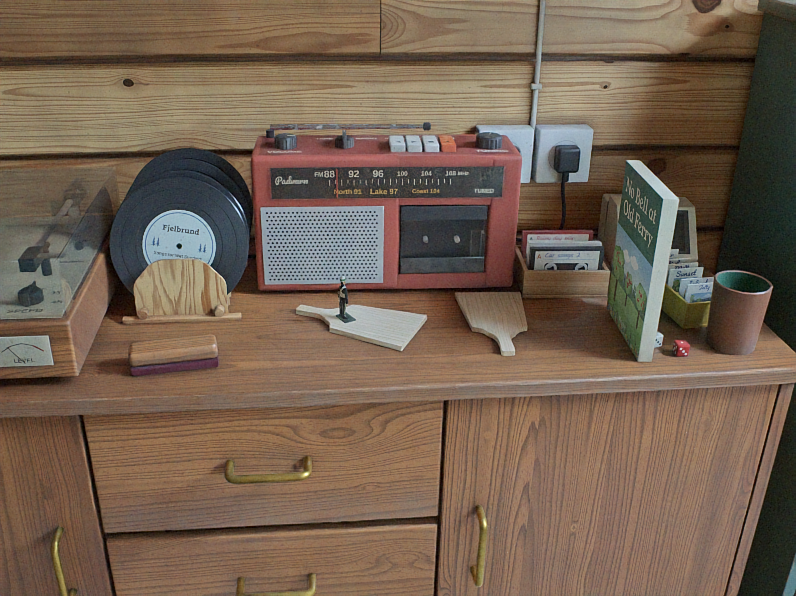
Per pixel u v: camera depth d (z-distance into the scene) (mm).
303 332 1067
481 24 1225
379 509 1044
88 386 944
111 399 925
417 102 1265
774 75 1218
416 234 1161
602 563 1124
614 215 1253
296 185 1093
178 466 986
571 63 1267
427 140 1120
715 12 1251
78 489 985
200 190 1068
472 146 1134
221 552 1048
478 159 1096
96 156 1267
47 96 1204
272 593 1044
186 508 1013
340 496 1029
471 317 1095
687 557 1137
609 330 1085
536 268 1158
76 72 1194
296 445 990
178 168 1133
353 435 992
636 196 1013
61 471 972
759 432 1055
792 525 1206
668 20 1249
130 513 1008
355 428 988
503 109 1283
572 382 977
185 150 1178
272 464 998
